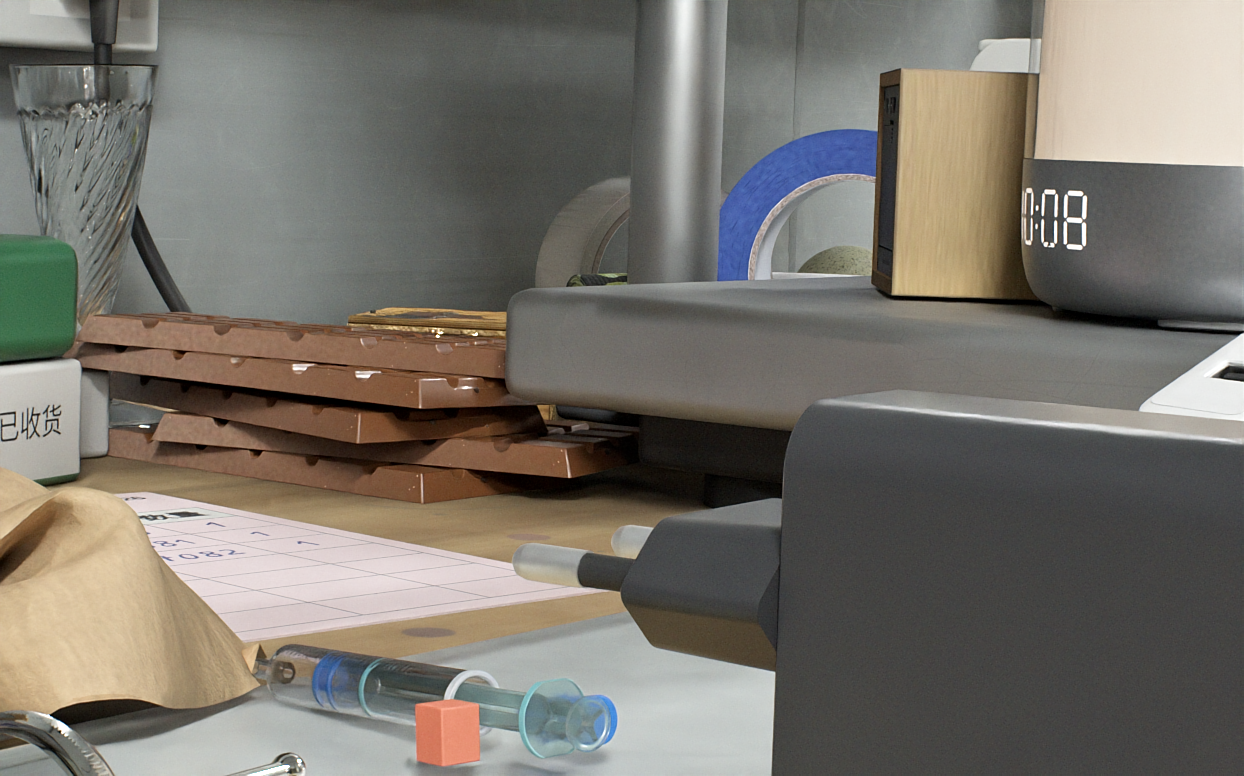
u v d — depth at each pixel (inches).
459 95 49.55
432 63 48.86
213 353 32.78
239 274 45.29
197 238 44.44
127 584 18.31
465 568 26.27
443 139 49.28
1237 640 9.04
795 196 41.68
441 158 49.27
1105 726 9.33
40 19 39.58
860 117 60.92
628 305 29.86
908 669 9.75
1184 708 9.16
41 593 18.02
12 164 41.15
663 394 29.54
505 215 50.90
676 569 10.23
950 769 9.68
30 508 18.78
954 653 9.64
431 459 31.79
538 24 51.26
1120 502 9.26
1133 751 9.27
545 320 30.50
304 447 32.49
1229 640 9.05
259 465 32.64
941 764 9.70
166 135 43.69
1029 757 9.50
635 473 34.44
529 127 51.28
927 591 9.69
